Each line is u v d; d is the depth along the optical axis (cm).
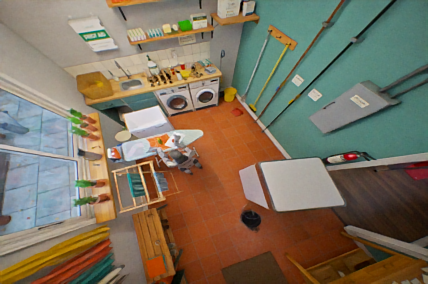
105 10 134.9
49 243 82.4
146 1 124.4
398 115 94.0
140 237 152.1
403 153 100.5
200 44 193.9
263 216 197.5
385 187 211.8
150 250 146.7
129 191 183.7
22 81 115.3
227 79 279.8
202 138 257.0
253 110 254.2
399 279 110.3
